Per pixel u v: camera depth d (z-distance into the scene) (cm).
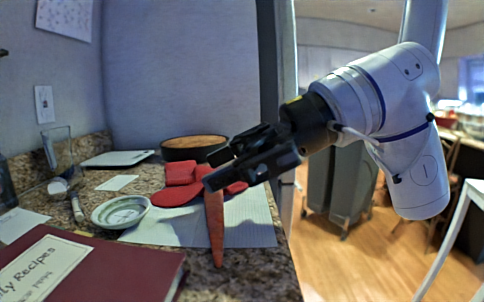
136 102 77.3
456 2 125.6
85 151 64.0
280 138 21.7
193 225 27.9
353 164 131.6
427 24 22.5
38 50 39.7
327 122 21.2
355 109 19.9
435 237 121.9
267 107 79.8
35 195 36.4
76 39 55.1
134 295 13.2
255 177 20.0
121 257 17.4
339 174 143.8
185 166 53.0
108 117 79.4
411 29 25.4
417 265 101.5
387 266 109.9
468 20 147.4
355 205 141.4
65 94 54.5
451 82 238.2
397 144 21.4
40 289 11.4
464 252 92.0
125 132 81.0
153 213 31.1
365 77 19.5
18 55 33.1
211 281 18.1
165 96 76.2
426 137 18.7
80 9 51.9
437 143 18.9
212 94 75.3
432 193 19.7
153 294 13.5
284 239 24.7
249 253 22.0
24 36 33.2
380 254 122.9
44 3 35.4
